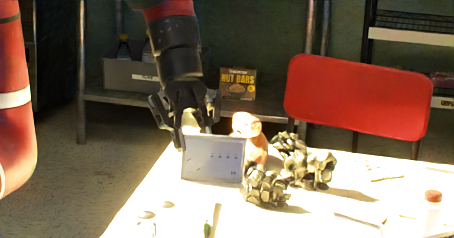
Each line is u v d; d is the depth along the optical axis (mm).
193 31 1948
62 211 4147
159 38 1935
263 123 5097
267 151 2687
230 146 1927
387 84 3268
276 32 5014
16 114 2245
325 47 4924
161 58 1935
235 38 5063
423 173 2700
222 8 5029
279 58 5051
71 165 4549
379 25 4905
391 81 3262
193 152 1933
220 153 1933
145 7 1923
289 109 3399
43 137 4817
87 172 4490
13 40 2209
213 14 5047
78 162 4581
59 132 4879
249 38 5049
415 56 4918
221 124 5061
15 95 2235
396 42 4915
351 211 2484
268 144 2849
